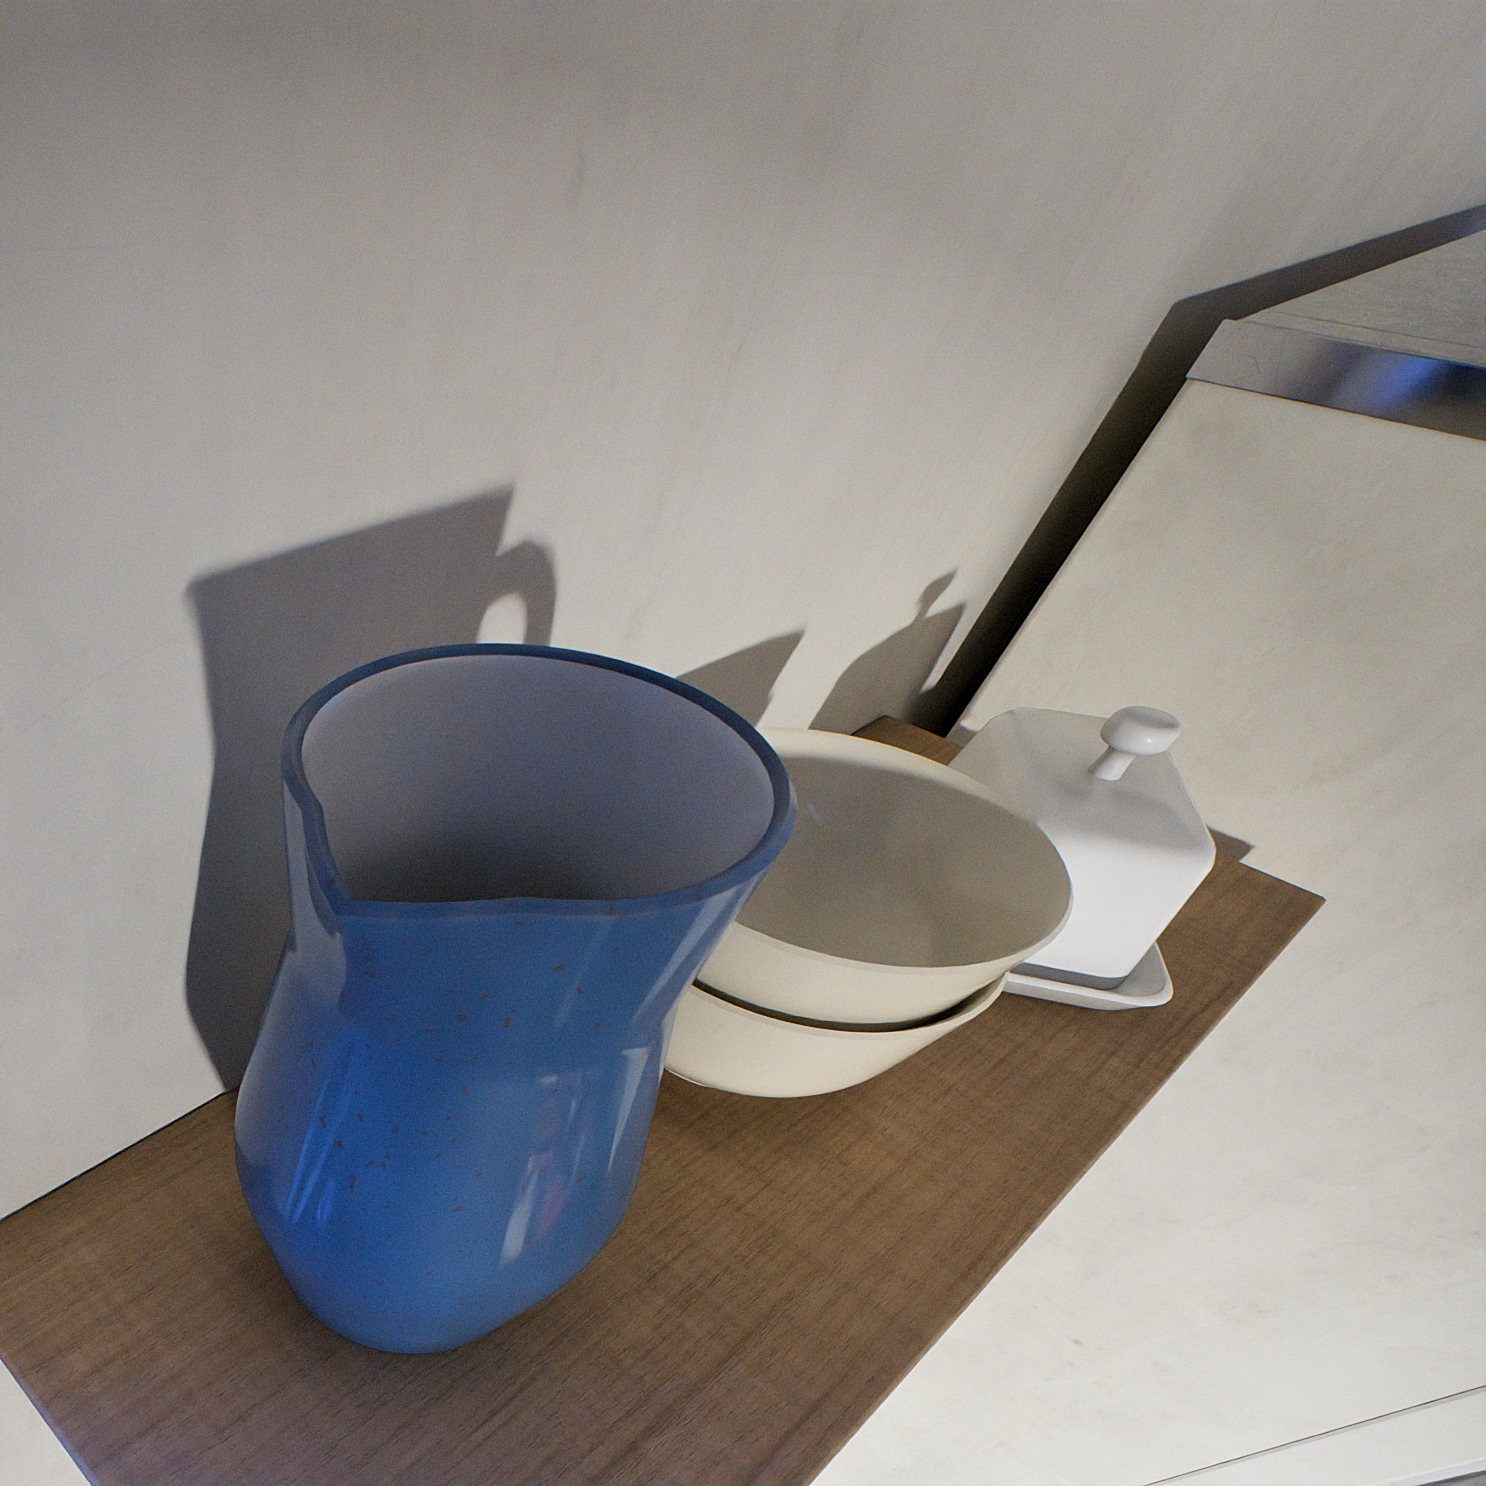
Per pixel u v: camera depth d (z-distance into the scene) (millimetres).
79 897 221
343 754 168
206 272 148
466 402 196
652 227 197
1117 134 280
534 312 192
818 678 413
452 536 219
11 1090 253
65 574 167
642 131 180
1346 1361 531
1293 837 430
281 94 139
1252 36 291
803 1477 247
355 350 173
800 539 322
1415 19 352
